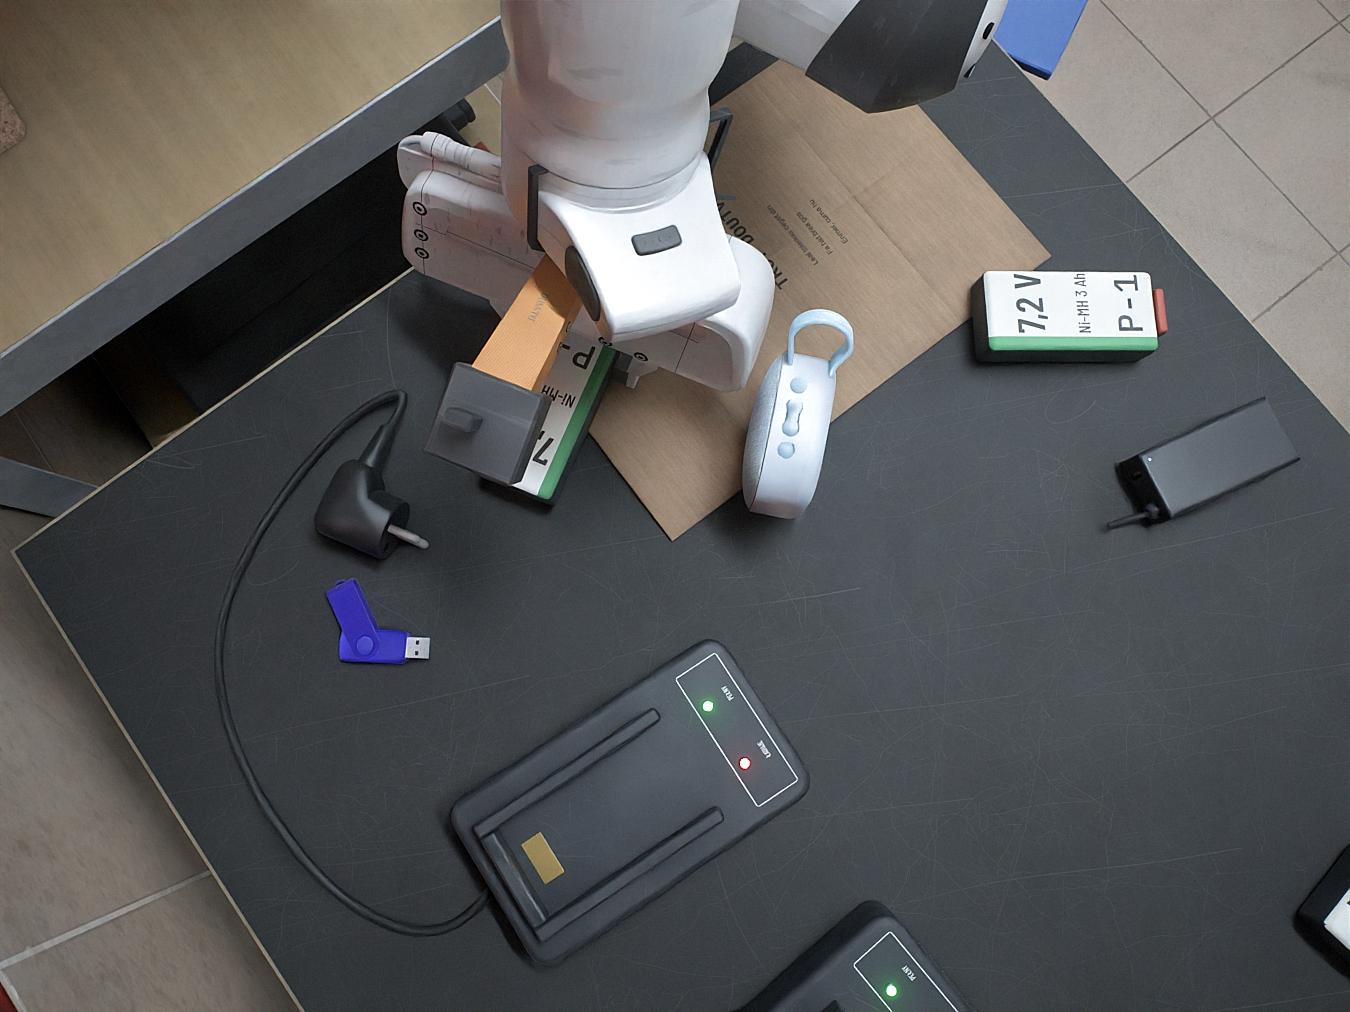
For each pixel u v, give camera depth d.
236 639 0.561
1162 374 0.580
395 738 0.550
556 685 0.554
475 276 0.508
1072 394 0.579
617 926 0.530
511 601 0.562
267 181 0.530
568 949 0.492
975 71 0.617
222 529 0.572
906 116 0.608
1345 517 0.564
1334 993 0.518
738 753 0.506
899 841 0.536
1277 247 1.542
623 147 0.368
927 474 0.572
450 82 0.560
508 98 0.380
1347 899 0.503
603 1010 0.523
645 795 0.504
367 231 0.848
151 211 0.522
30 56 0.540
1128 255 0.594
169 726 0.553
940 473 0.572
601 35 0.317
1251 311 1.524
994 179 0.604
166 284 0.547
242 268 0.846
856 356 0.581
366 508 0.537
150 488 0.577
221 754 0.549
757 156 0.604
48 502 0.651
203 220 0.523
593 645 0.557
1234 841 0.533
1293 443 0.572
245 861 0.539
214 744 0.550
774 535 0.567
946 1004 0.483
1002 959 0.524
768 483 0.490
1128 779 0.540
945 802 0.539
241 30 0.540
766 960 0.526
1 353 0.510
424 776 0.546
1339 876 0.517
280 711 0.553
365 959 0.529
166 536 0.572
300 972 0.528
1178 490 0.542
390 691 0.554
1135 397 0.578
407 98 0.547
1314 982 0.520
